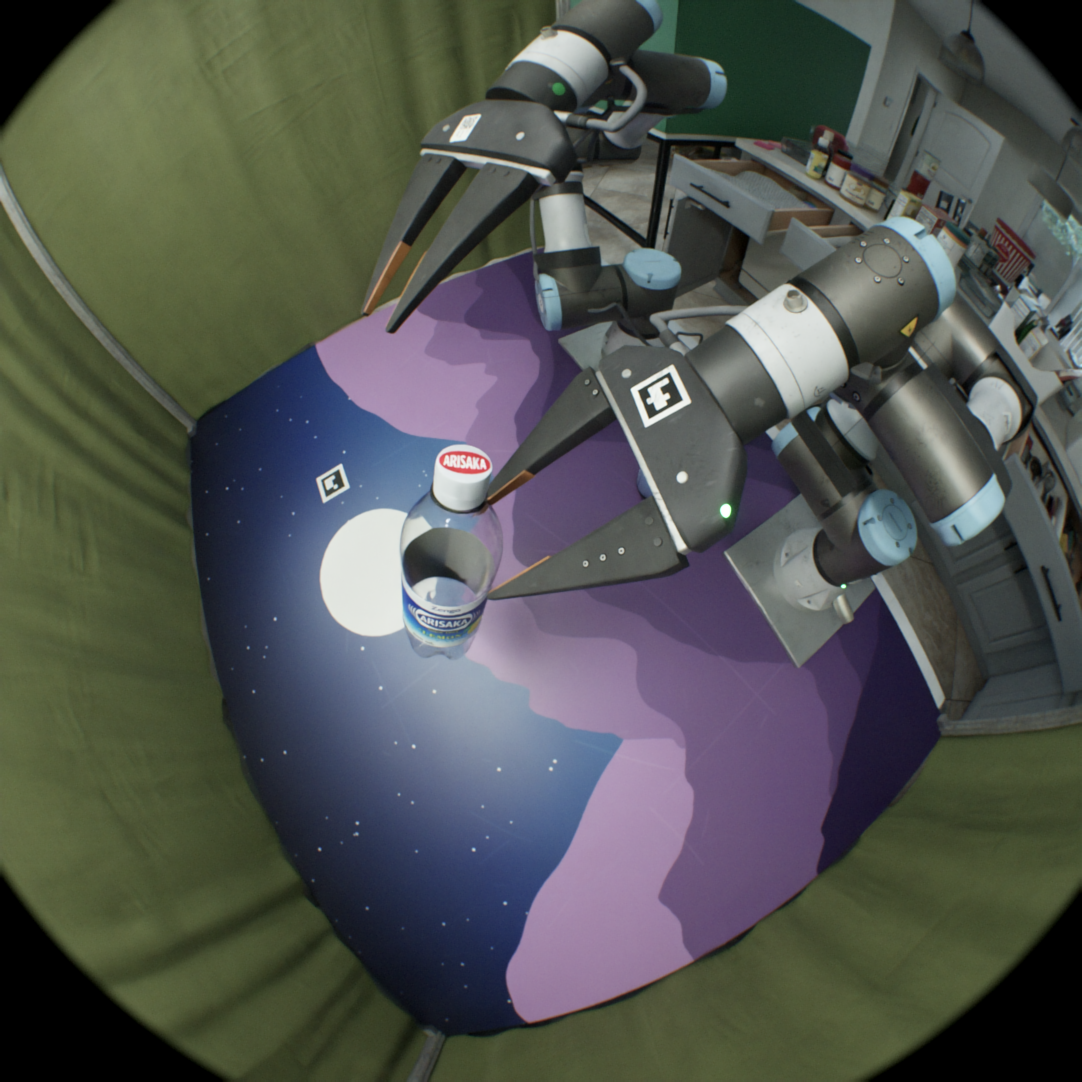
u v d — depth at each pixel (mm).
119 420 451
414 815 425
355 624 538
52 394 270
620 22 143
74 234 225
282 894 304
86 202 204
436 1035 211
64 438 299
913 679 453
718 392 181
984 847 133
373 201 601
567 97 182
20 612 154
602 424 258
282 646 521
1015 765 191
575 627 532
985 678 998
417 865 391
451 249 215
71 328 316
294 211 524
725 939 311
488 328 767
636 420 219
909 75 1014
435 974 297
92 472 354
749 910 331
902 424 190
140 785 227
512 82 168
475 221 206
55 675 177
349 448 662
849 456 376
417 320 790
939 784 319
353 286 733
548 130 175
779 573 522
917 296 126
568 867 392
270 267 586
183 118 238
